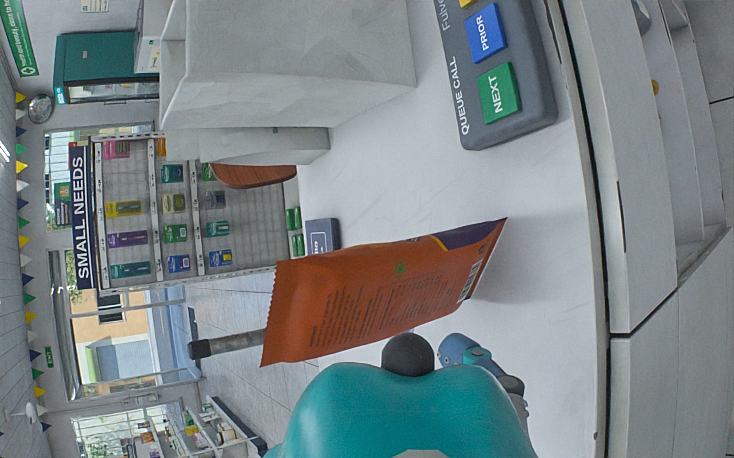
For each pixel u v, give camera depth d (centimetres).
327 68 35.7
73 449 545.8
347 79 36.8
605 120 26.7
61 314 583.1
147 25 389.4
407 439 8.9
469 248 29.8
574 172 27.5
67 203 590.1
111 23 448.5
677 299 34.3
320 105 45.1
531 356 31.6
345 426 9.3
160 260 216.4
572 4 27.5
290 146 53.1
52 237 568.8
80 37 434.0
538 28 27.8
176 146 48.4
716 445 55.3
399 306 28.0
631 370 26.1
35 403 497.2
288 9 34.2
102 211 200.9
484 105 30.1
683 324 35.6
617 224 26.6
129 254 208.8
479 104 31.1
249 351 397.0
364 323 26.9
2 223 442.4
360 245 26.0
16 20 357.8
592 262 26.8
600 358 26.8
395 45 40.3
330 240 54.9
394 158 44.9
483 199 35.1
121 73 463.7
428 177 40.7
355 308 25.6
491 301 35.1
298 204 243.1
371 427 9.2
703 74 77.7
